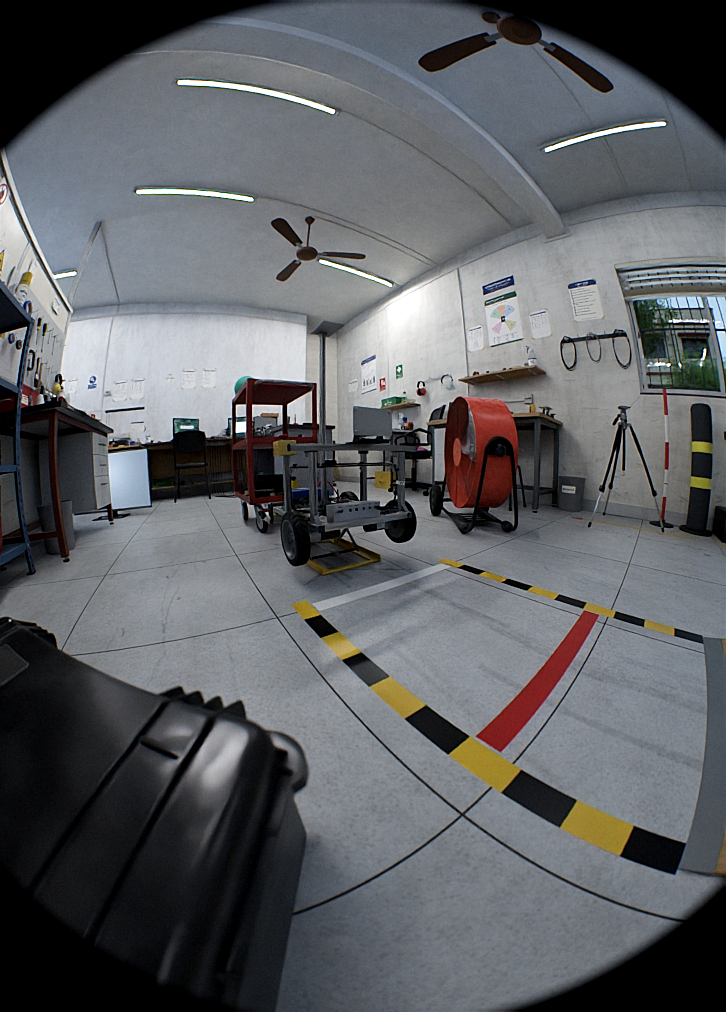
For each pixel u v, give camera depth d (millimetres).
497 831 172
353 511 955
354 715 388
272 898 70
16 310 378
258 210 1746
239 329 3798
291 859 123
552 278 1852
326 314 4411
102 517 2029
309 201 1741
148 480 2199
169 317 3105
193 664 472
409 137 959
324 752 314
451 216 1937
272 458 4294
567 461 2205
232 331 3741
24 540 687
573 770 221
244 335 3867
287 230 1728
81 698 128
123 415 3037
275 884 83
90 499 1383
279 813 119
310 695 431
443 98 489
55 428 809
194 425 3609
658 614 506
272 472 4356
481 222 1947
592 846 103
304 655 544
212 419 3852
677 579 655
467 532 1429
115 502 2079
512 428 1315
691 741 152
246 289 3259
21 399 591
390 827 199
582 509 2125
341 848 171
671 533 1213
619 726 258
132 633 529
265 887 62
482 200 1600
